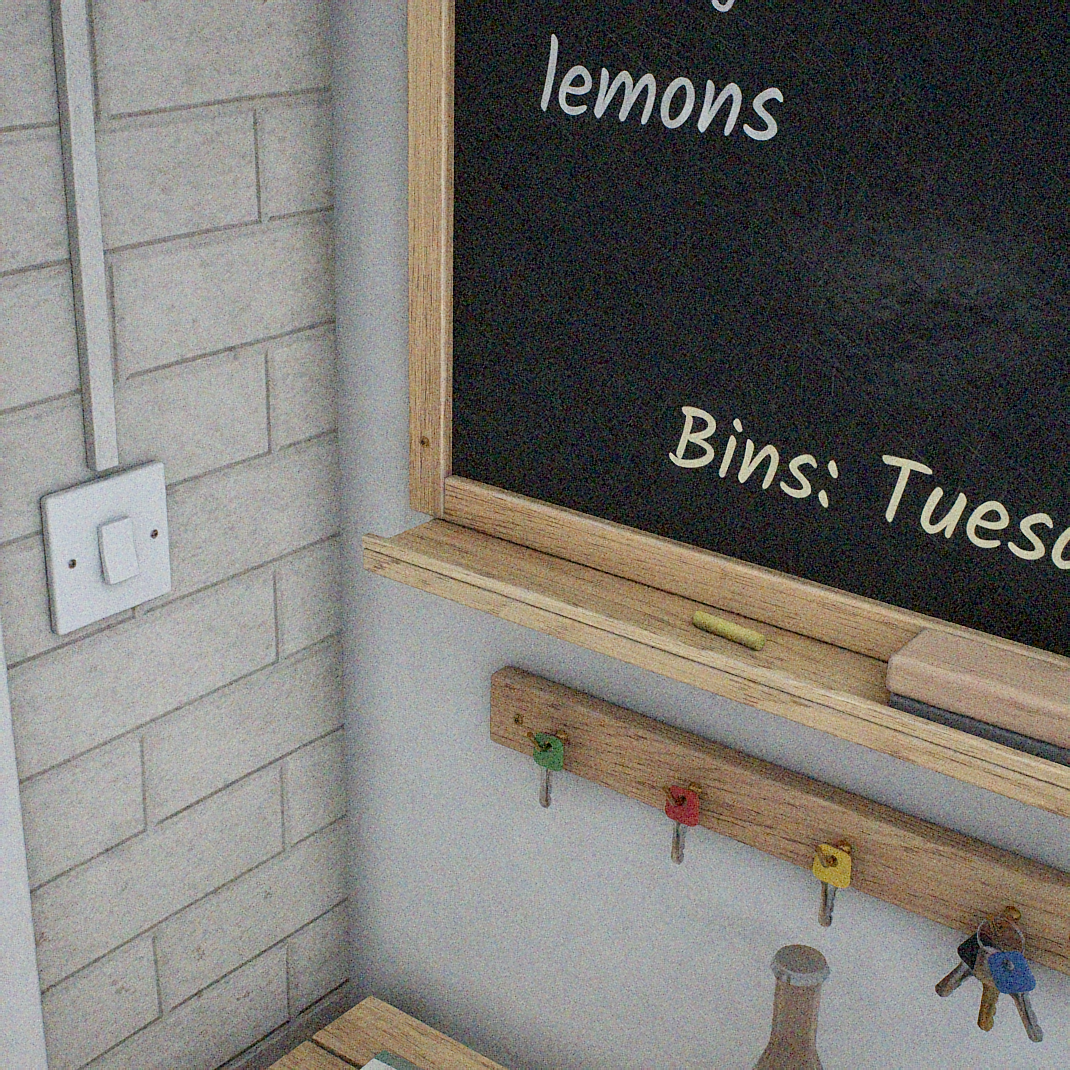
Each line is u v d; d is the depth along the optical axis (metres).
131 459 1.005
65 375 0.951
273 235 1.051
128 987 1.117
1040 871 0.893
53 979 1.061
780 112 0.859
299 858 1.226
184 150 0.978
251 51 0.999
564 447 1.010
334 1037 1.222
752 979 1.054
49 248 0.921
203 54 0.971
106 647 1.026
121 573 0.997
